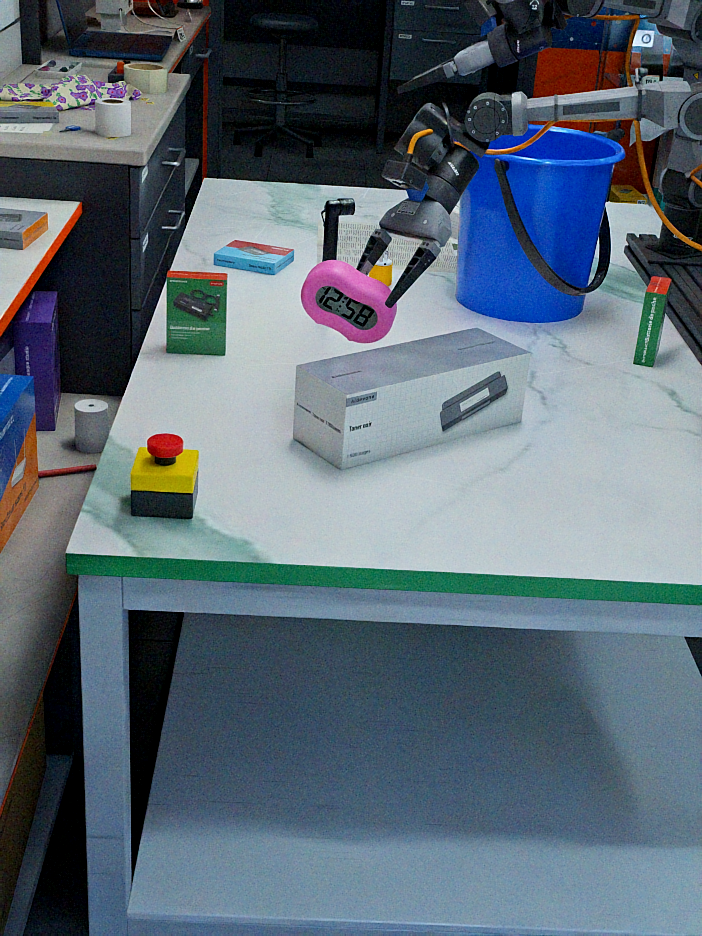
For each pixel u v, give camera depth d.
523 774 1.867
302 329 1.998
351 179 5.978
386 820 1.761
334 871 1.669
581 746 1.934
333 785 1.819
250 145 6.475
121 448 1.581
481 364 1.638
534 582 1.371
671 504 1.540
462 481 1.559
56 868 1.966
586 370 1.917
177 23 3.748
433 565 1.375
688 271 2.274
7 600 1.853
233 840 1.708
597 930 1.609
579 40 4.263
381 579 1.367
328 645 2.130
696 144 2.232
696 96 1.622
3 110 2.436
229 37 6.725
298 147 6.505
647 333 1.925
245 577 1.365
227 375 1.812
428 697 2.019
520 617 1.402
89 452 2.293
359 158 6.373
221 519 1.436
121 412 1.676
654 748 1.941
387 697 2.012
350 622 2.196
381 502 1.497
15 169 2.335
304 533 1.419
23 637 1.773
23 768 1.822
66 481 2.193
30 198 2.359
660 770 1.895
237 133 6.443
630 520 1.496
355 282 1.686
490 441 1.669
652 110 1.650
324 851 1.700
